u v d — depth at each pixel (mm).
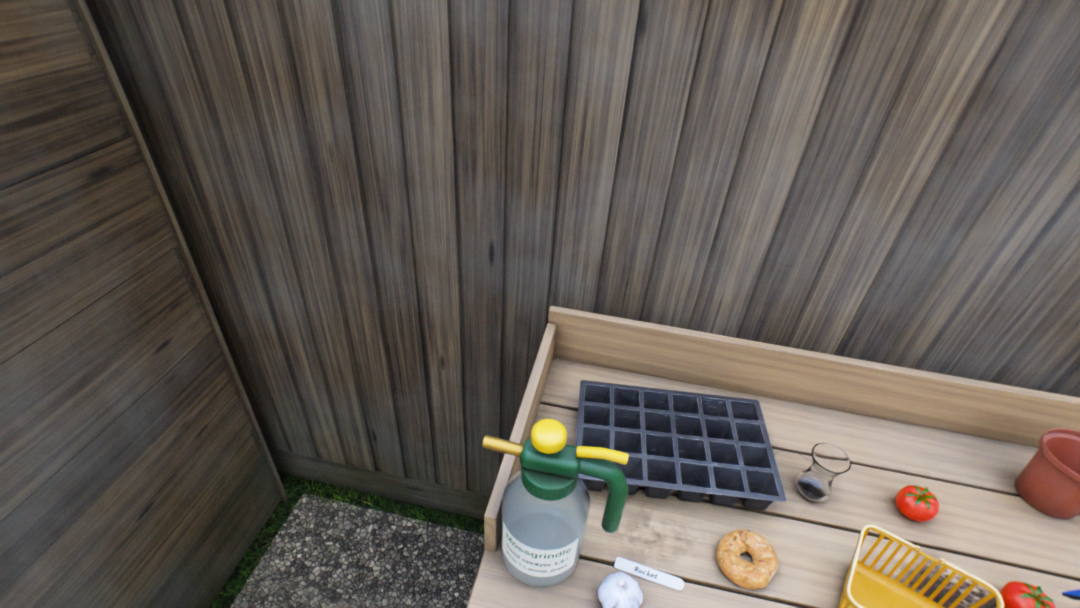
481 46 897
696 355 1055
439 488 1738
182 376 1261
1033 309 973
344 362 1448
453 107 976
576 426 997
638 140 941
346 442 1686
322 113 1029
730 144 908
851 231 961
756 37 807
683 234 1030
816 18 779
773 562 784
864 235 958
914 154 860
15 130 845
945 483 945
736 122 885
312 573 1627
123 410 1120
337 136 1049
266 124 1071
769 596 775
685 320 1142
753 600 767
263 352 1501
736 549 802
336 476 1823
